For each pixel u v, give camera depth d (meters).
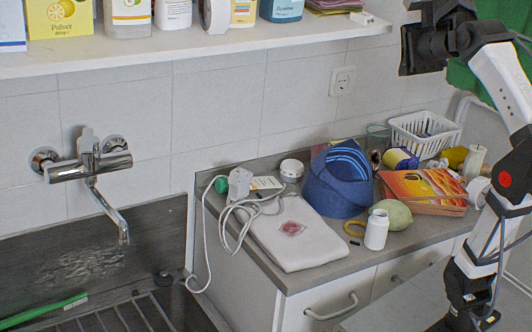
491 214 1.163
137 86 1.410
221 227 1.548
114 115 1.413
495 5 1.407
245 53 1.525
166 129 1.503
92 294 1.596
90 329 1.585
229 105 1.570
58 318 1.524
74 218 1.476
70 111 1.353
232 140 1.627
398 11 1.733
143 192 1.552
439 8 1.197
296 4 1.319
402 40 1.326
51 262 1.487
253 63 1.551
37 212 1.423
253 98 1.601
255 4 1.264
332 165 1.545
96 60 1.062
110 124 1.418
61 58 1.046
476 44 1.121
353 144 1.603
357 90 1.789
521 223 1.951
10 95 1.271
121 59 1.085
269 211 1.538
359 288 1.505
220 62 1.498
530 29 1.340
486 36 1.115
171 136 1.521
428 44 1.247
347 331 1.282
